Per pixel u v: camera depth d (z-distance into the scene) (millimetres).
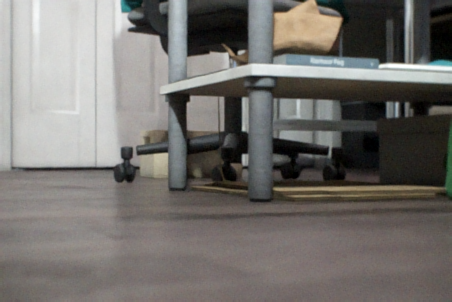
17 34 3437
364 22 4072
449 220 947
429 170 1627
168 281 495
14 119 3436
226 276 515
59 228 838
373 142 3836
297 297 440
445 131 1579
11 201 1292
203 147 2120
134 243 700
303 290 463
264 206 1186
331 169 2035
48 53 3491
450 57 4281
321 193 1349
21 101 3446
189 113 3745
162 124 3693
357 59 1331
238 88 1512
